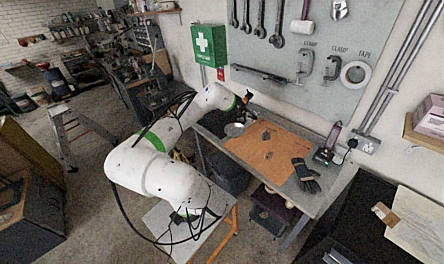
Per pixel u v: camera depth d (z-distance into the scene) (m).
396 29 0.526
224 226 1.426
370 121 0.738
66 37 3.585
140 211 1.549
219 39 1.151
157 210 0.910
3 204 1.074
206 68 1.558
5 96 3.305
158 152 0.426
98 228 1.411
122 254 1.247
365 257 0.529
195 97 0.745
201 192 0.428
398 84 0.582
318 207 0.697
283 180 0.819
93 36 4.067
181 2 1.351
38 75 3.591
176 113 0.638
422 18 0.454
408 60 0.528
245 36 1.015
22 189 1.181
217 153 1.530
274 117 1.183
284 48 0.867
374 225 0.609
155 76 1.713
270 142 1.038
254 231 1.378
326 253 0.664
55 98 3.578
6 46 3.022
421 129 0.500
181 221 0.835
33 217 1.098
